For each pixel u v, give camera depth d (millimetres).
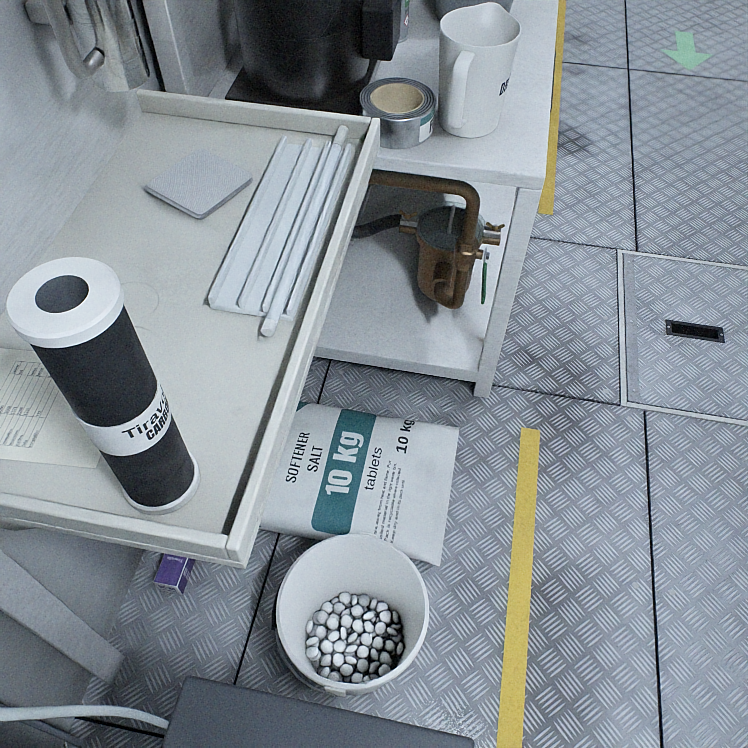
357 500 1236
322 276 728
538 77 1158
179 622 1185
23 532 871
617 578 1237
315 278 768
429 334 1460
